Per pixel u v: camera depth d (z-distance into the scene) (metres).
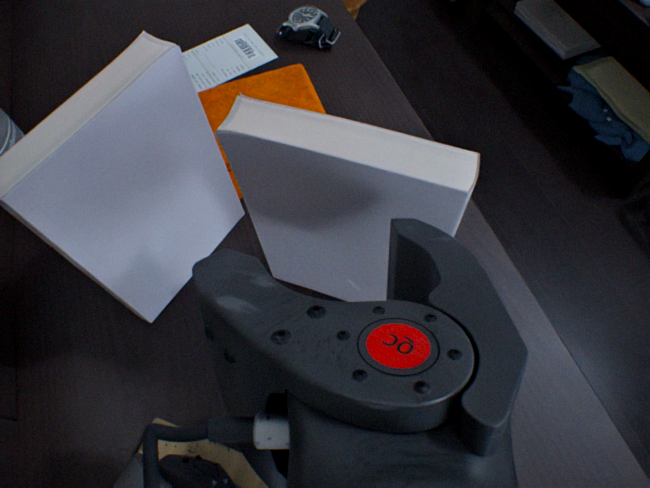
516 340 0.128
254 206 0.290
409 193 0.217
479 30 1.764
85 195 0.257
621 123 1.350
